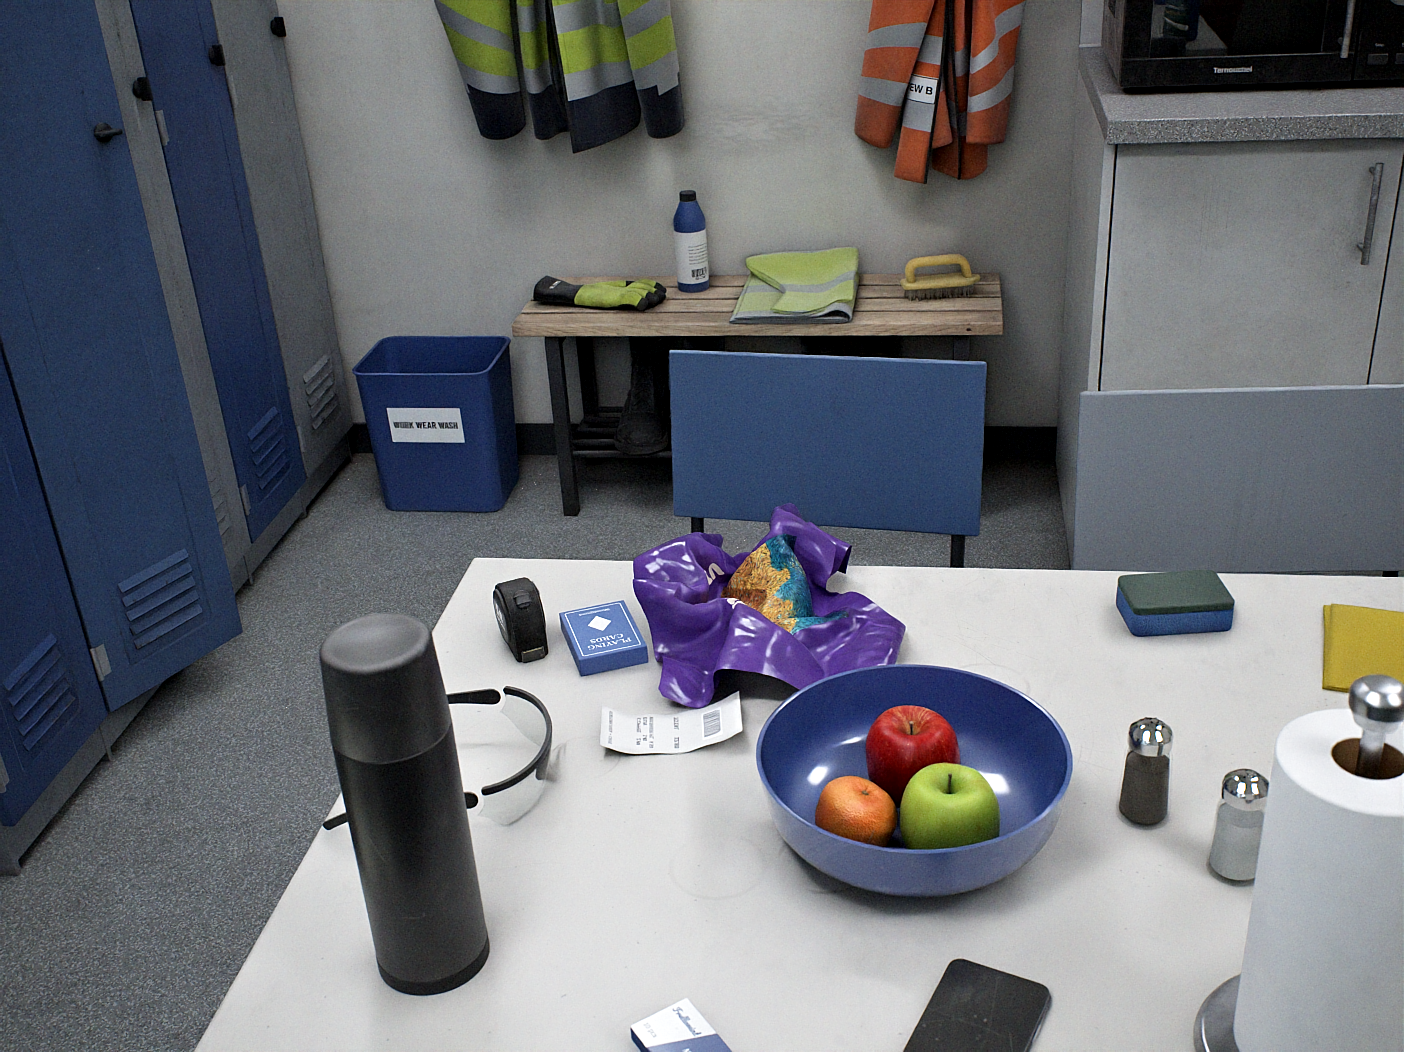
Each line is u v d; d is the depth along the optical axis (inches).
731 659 52.29
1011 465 133.57
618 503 131.60
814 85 122.10
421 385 125.98
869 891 44.17
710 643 55.45
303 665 111.11
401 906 40.06
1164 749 44.63
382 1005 41.31
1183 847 45.04
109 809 97.05
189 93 109.44
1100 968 40.92
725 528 126.25
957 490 73.60
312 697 107.24
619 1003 40.85
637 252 131.08
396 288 136.13
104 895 89.63
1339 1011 34.48
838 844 41.95
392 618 38.90
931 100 114.44
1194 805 46.73
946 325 116.49
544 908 44.37
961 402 72.06
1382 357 101.97
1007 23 115.28
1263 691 51.86
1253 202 98.43
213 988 82.25
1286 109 95.55
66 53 87.47
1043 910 43.03
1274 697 51.51
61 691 94.35
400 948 40.83
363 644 37.92
